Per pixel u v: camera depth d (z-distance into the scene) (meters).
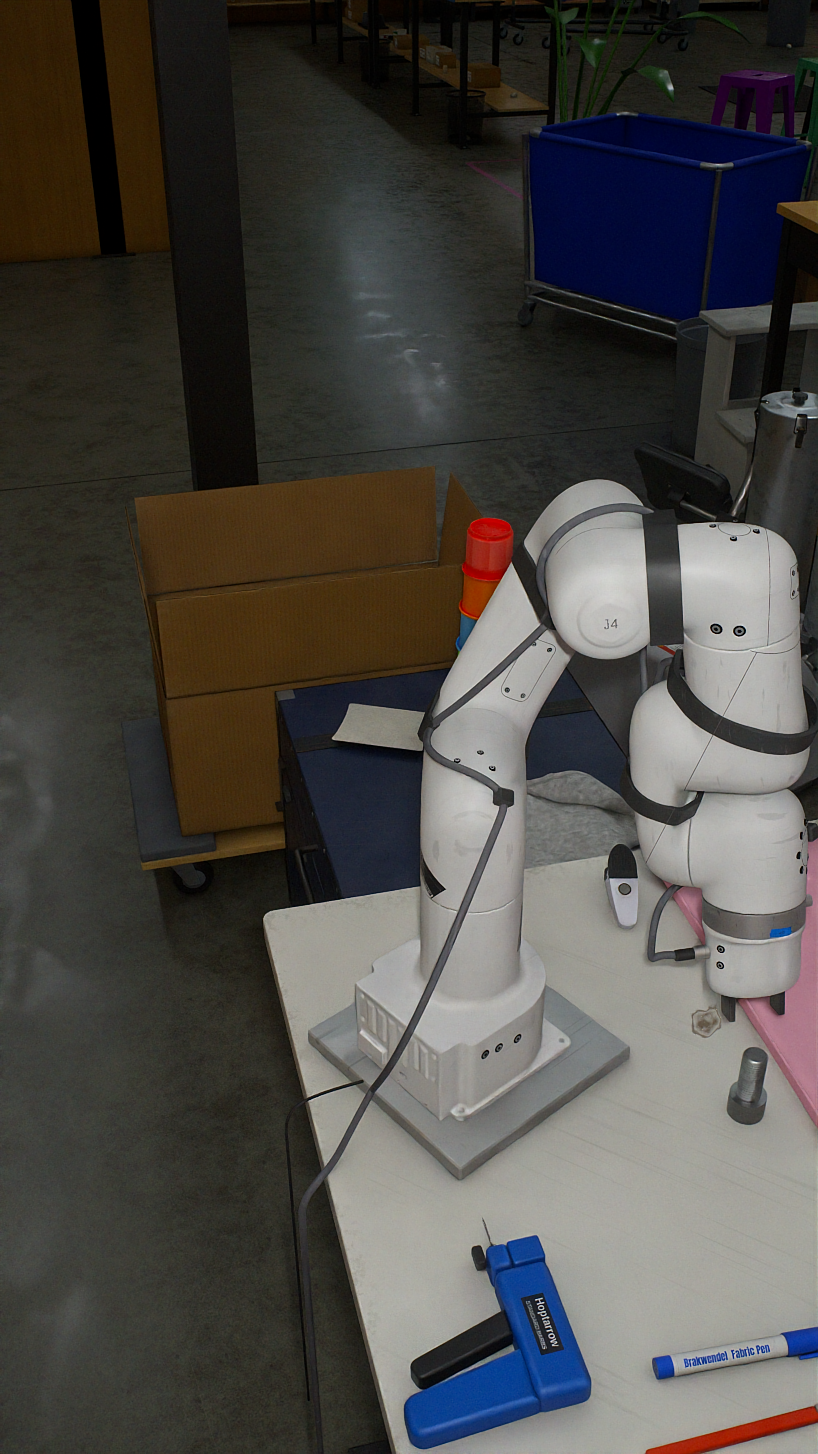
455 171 8.050
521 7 13.979
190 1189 2.110
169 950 2.555
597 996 1.240
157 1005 2.437
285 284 6.134
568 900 1.349
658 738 0.984
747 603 0.896
